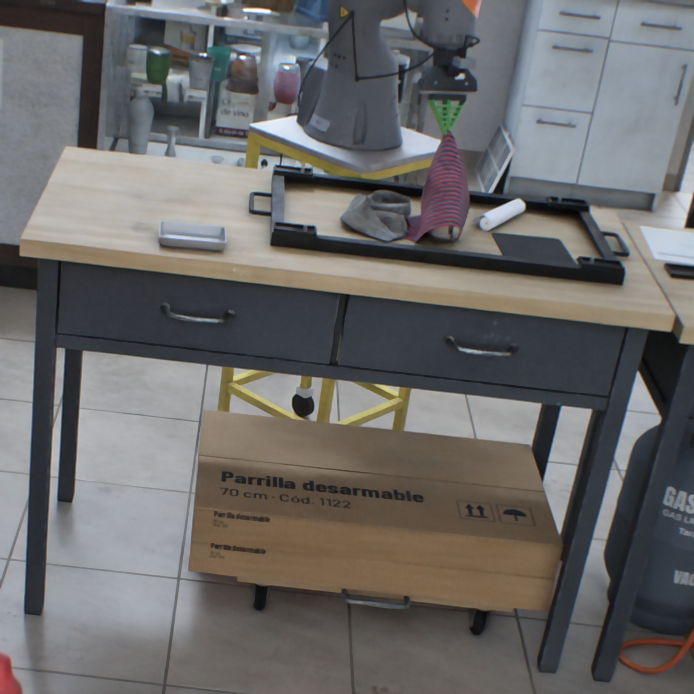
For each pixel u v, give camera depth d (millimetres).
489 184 6119
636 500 3234
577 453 4100
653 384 2962
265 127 3455
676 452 2862
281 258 2723
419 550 3067
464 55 2758
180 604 3229
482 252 2875
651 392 2968
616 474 4013
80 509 3539
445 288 2682
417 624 3261
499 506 3171
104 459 3771
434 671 3112
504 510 3158
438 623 3274
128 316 2780
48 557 3337
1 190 4522
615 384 2806
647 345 3057
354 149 3372
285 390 4253
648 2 5737
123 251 2672
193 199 2967
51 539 3406
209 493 3083
